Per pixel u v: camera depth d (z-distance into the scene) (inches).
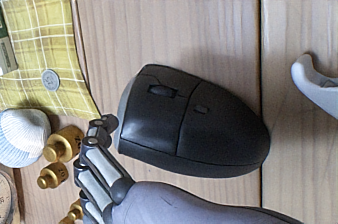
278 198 11.85
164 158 11.68
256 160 11.23
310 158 10.86
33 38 16.17
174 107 11.38
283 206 11.84
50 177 17.47
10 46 17.17
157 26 12.45
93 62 14.65
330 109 9.27
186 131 11.17
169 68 12.69
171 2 11.88
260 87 11.24
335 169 10.54
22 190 20.81
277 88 10.78
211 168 11.35
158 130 11.44
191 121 11.13
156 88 11.74
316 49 9.86
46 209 19.98
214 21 11.25
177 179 14.02
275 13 10.17
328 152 10.51
